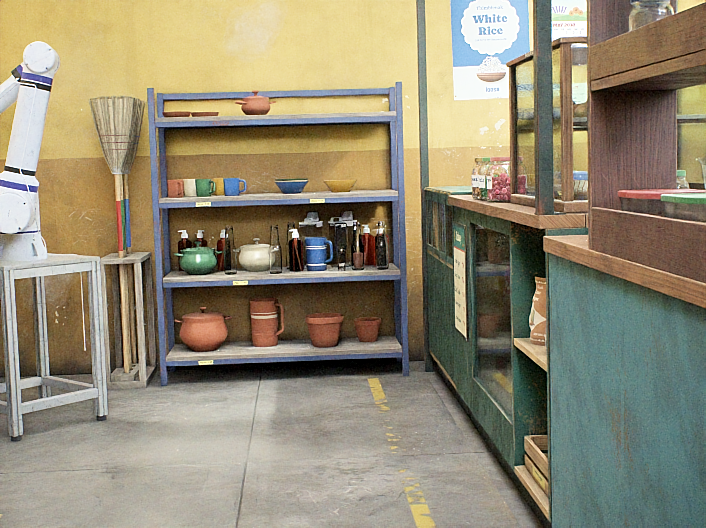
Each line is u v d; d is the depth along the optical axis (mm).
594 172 2188
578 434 2393
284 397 4741
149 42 5280
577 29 5393
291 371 5327
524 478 3052
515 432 3172
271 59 5321
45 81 4075
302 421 4291
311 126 5364
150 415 4472
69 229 5344
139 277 4976
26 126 4065
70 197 5330
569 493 2494
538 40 2618
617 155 2187
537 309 3006
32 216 4149
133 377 5019
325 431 4121
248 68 5319
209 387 5001
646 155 2191
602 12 2158
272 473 3583
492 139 5422
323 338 5171
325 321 5141
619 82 1979
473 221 3764
